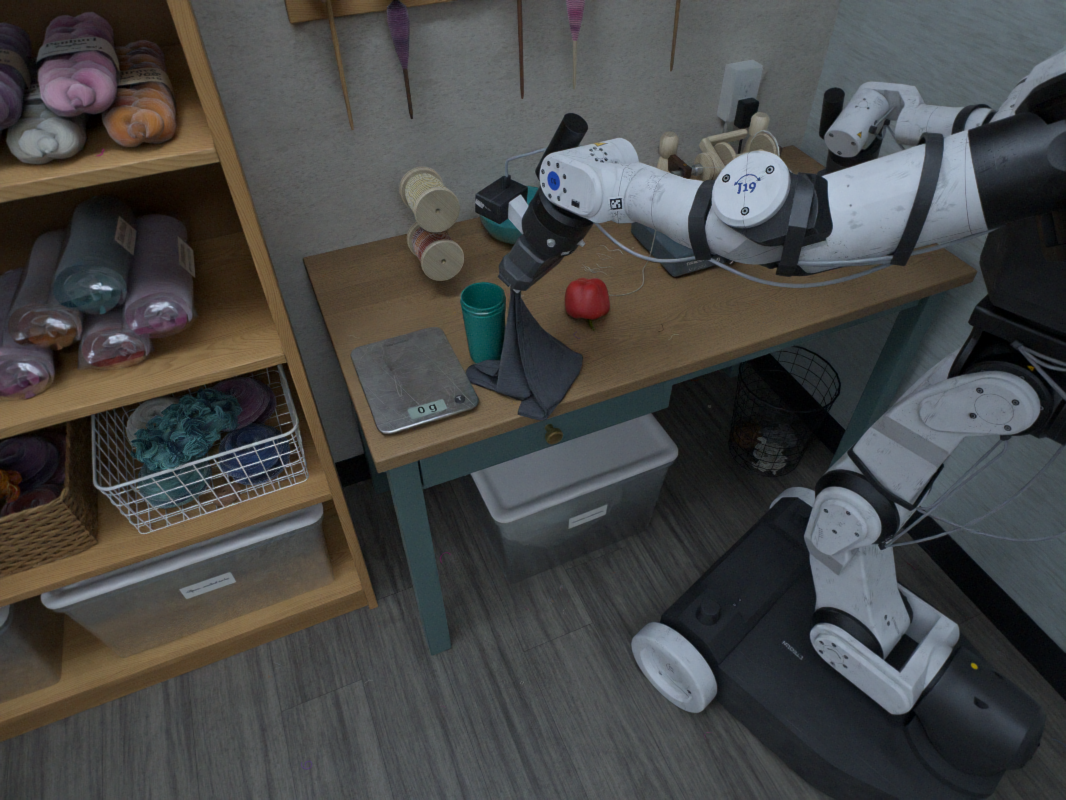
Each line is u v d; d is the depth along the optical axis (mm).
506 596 1776
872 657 1318
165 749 1526
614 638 1699
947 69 1436
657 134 1664
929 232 642
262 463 1347
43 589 1281
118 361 1119
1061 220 594
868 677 1335
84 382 1111
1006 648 1680
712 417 2198
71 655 1568
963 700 1259
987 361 912
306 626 1713
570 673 1640
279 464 1421
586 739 1539
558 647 1683
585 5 1396
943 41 1427
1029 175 582
